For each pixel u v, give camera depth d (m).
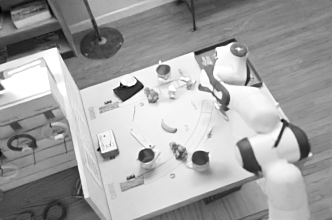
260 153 1.141
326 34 3.186
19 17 3.066
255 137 1.171
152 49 3.378
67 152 1.734
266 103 1.186
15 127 1.497
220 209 2.282
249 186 2.339
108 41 3.470
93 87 2.083
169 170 1.729
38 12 3.071
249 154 1.143
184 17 3.556
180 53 3.303
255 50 3.199
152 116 1.915
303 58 3.078
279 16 3.384
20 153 1.634
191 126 1.848
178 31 3.462
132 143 1.840
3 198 1.785
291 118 2.777
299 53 3.113
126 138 1.861
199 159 1.737
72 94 1.784
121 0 3.539
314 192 2.449
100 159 1.814
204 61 2.060
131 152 1.812
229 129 1.809
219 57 1.564
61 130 1.600
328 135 2.662
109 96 2.030
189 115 1.887
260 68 3.082
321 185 2.469
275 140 1.147
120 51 3.420
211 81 1.400
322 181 2.483
